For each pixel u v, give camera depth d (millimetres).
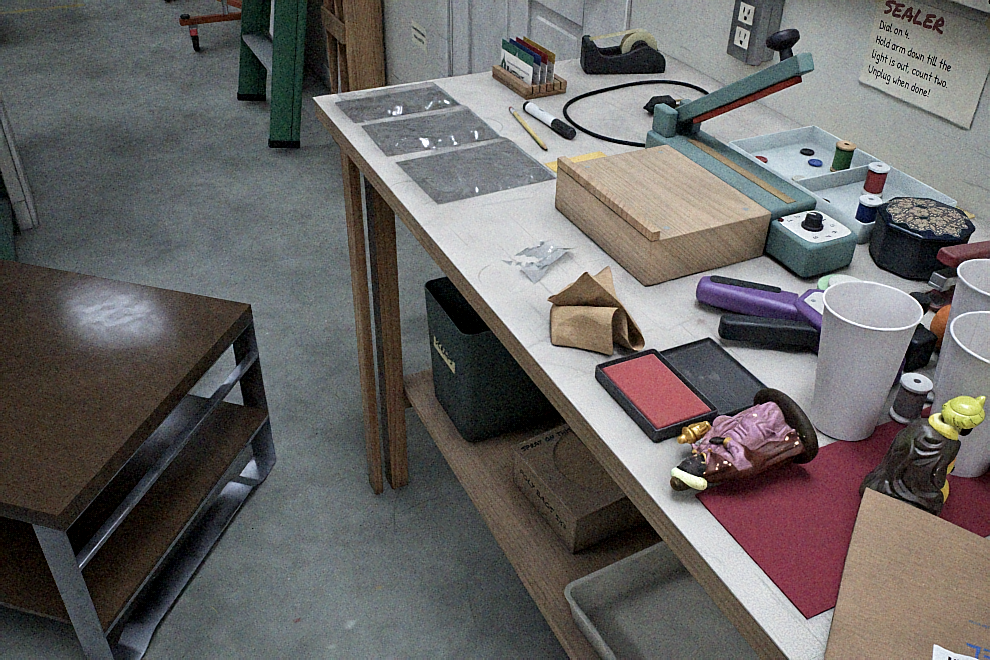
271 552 1858
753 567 711
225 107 3834
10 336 1711
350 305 2613
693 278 1065
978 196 1204
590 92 1547
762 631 668
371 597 1770
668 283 1055
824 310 795
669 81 1603
